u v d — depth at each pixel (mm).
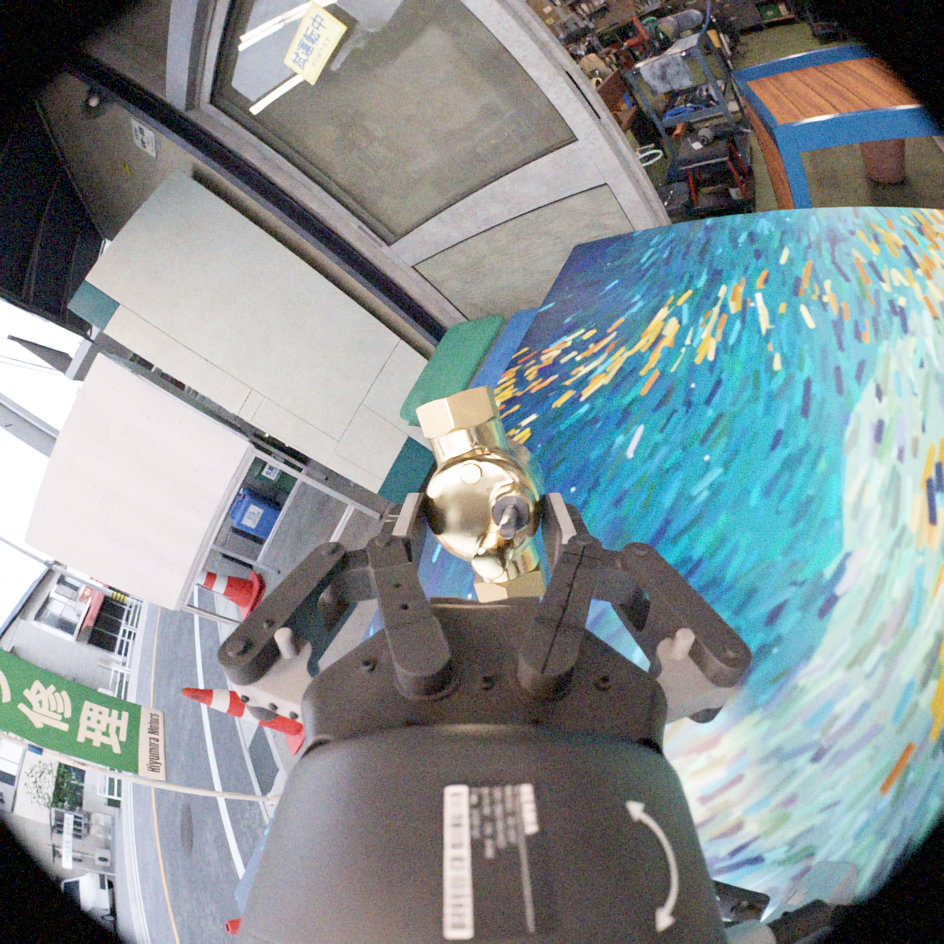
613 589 121
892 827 95
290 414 1461
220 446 1535
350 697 72
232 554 2628
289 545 2988
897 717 142
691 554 340
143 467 1327
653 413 444
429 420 163
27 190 811
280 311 1346
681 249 529
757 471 325
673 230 562
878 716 155
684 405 418
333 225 1134
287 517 3319
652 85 1092
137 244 928
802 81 423
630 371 498
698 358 429
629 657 334
